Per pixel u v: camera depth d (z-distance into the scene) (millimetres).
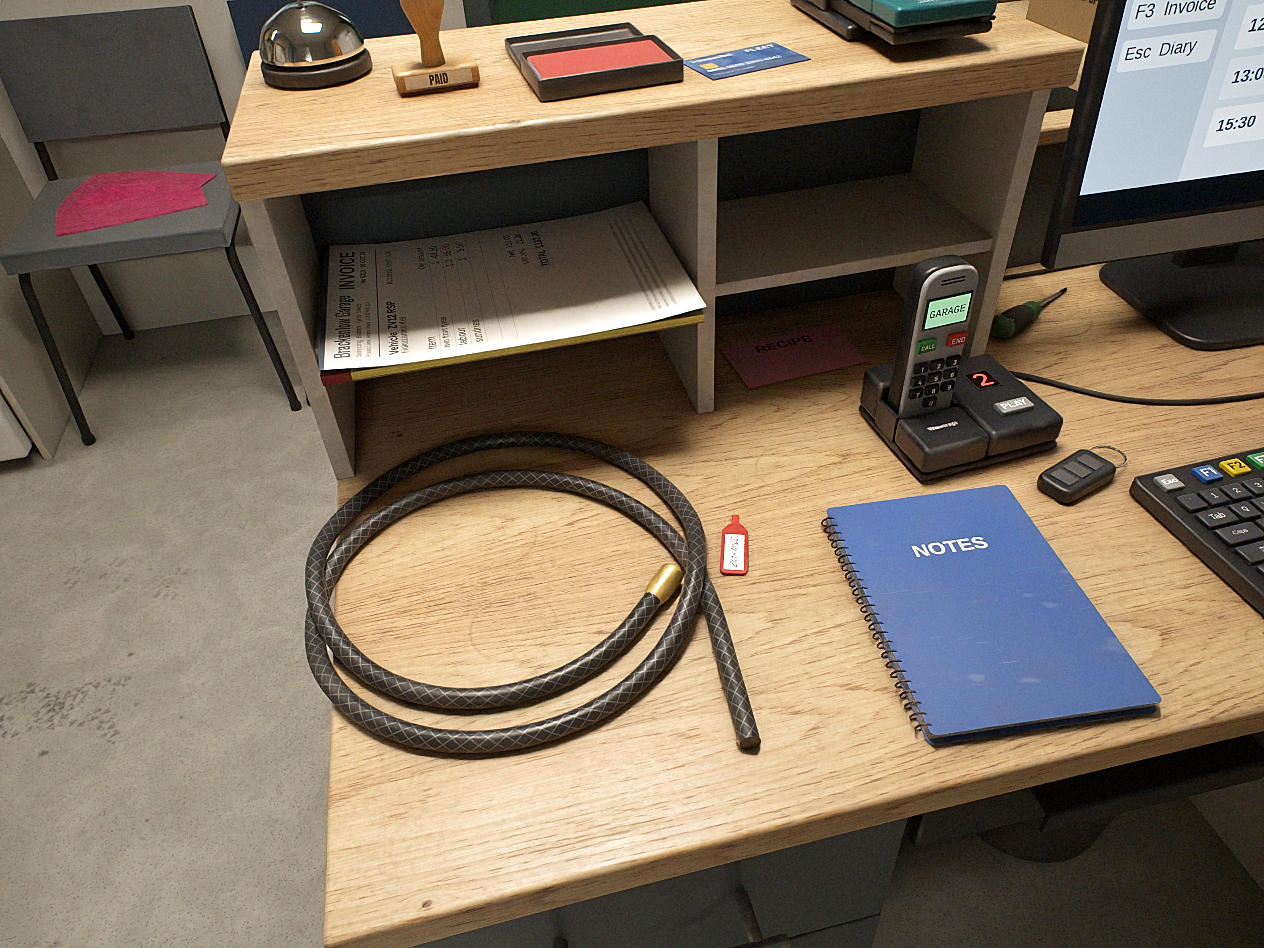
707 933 656
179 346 2448
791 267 775
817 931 702
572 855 520
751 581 674
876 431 804
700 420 830
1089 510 714
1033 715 562
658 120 641
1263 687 584
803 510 730
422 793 555
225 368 2353
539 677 600
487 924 518
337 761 575
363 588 689
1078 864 1262
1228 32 734
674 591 670
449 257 804
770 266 778
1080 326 917
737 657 621
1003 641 606
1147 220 819
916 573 656
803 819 531
